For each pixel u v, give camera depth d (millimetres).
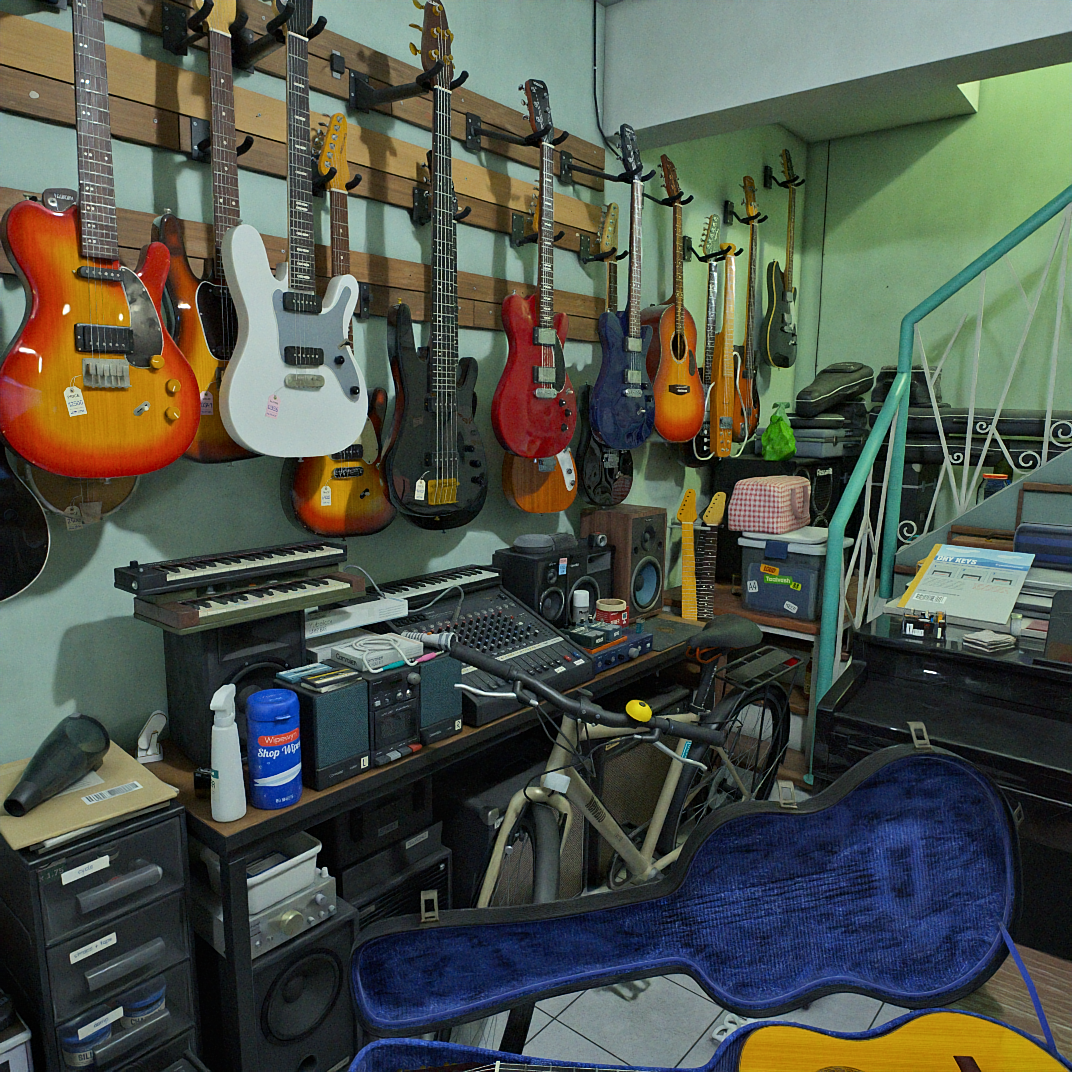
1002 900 1274
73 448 1303
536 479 2478
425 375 1851
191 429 1458
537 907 1214
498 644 2107
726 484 3570
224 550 1871
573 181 2674
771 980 1260
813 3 2275
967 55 2052
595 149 2729
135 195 1627
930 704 1888
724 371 3151
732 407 3195
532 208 2520
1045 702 1781
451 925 1170
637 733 1898
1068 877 1852
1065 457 2754
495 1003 1198
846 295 4044
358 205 2046
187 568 1582
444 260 1843
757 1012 1229
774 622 2984
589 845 2479
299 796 1514
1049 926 1888
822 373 3875
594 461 2703
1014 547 2410
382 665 1706
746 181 3400
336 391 1689
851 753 1843
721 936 1250
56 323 1266
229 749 1416
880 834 1264
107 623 1682
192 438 1461
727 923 1250
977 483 3753
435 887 2056
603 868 2515
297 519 1860
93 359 1307
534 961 1225
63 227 1260
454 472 1955
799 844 1252
